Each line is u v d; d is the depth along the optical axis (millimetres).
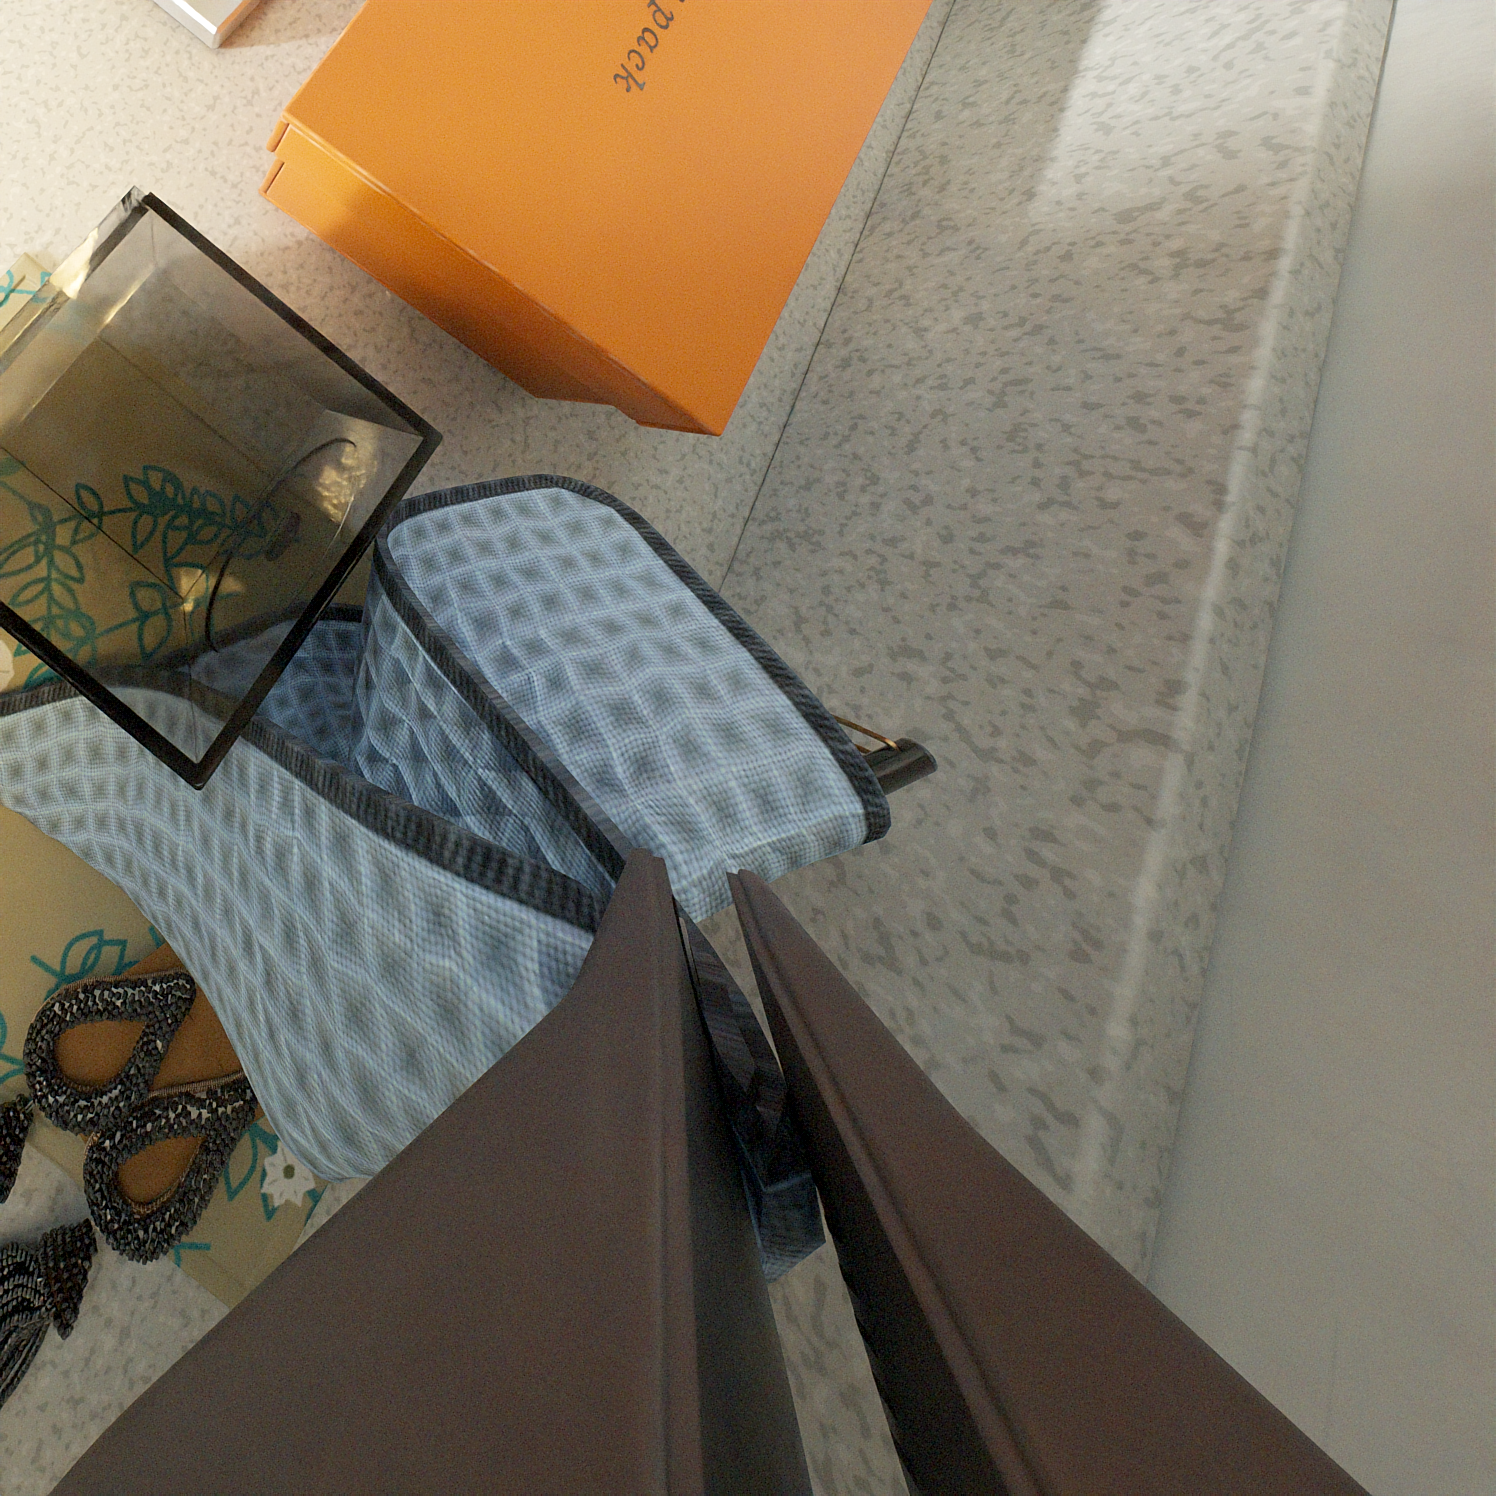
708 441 202
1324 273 130
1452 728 97
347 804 79
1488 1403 74
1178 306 140
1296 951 97
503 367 190
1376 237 131
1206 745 108
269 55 204
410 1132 66
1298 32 149
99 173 190
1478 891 89
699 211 140
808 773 92
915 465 167
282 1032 84
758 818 89
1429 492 110
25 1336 139
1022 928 111
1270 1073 94
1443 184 127
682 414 134
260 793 98
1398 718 101
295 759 91
